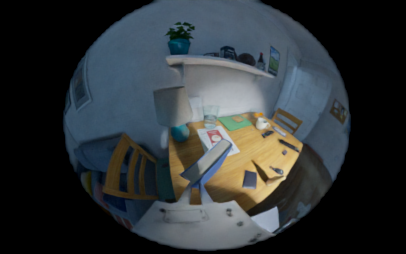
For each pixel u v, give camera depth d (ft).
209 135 1.774
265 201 1.358
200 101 1.853
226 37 1.023
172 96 0.873
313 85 1.865
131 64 0.804
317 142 2.234
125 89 1.046
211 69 1.529
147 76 1.132
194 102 1.813
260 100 2.876
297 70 2.661
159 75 1.229
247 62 1.222
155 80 1.259
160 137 2.218
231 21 0.644
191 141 1.614
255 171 0.980
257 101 2.838
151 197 0.814
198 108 2.097
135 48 0.613
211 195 0.712
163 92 0.808
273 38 1.004
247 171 0.992
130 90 1.121
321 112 1.752
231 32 0.923
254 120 2.414
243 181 0.856
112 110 1.097
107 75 0.604
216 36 0.975
